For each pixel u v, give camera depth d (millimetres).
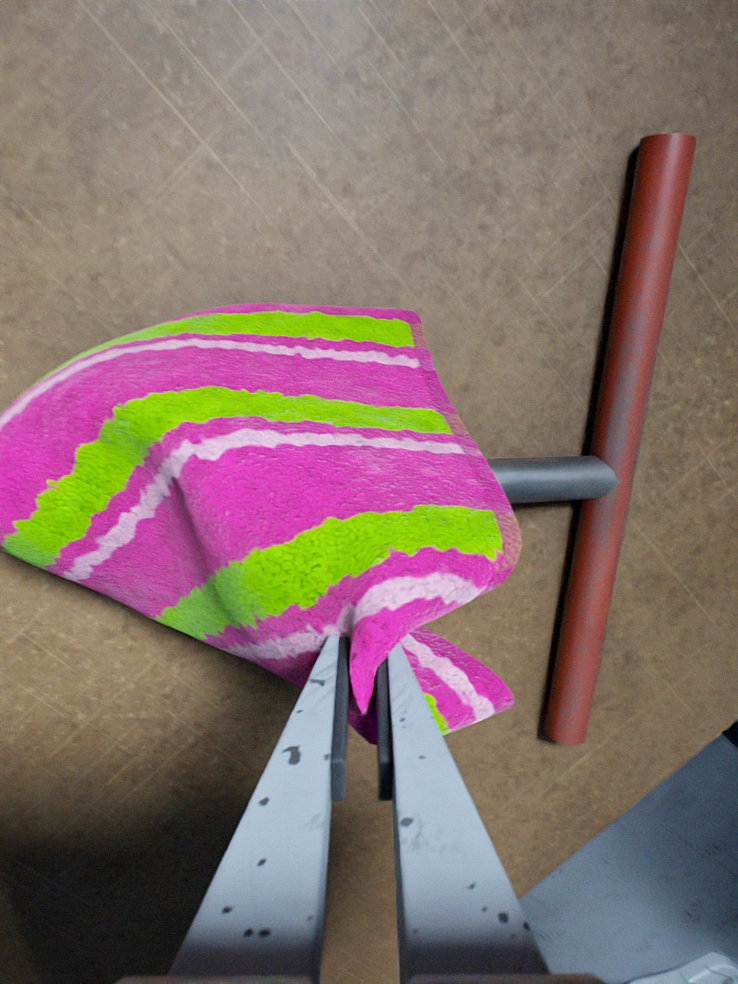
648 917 417
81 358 180
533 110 211
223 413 150
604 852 393
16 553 182
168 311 211
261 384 163
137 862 274
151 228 203
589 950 417
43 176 195
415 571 116
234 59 193
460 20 200
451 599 118
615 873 400
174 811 269
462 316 227
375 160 208
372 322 198
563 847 310
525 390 239
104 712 251
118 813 265
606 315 235
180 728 258
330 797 95
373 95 202
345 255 215
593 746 294
